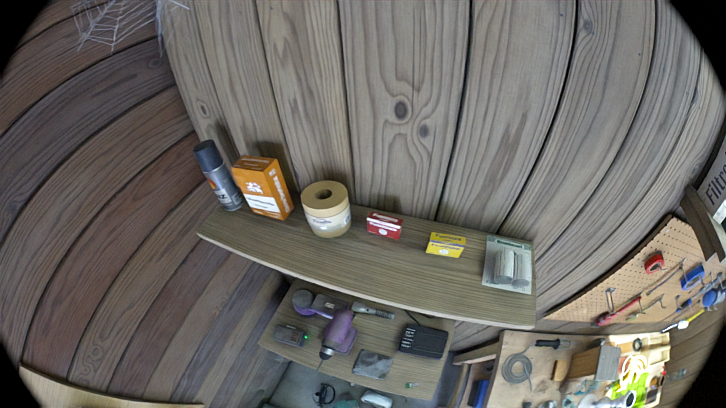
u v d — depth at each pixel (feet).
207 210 2.063
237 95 1.258
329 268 1.317
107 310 1.007
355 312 3.010
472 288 1.161
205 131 1.623
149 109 1.181
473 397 3.052
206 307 2.184
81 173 0.792
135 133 1.141
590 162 0.798
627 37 0.271
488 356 2.980
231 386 2.611
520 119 0.844
